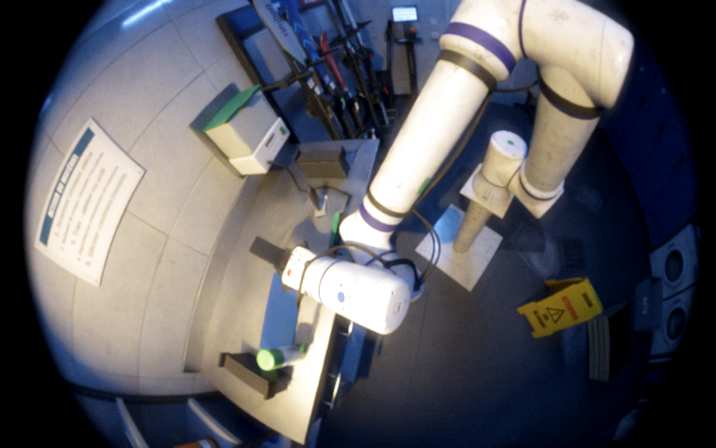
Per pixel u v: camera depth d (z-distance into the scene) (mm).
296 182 861
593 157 1424
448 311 1268
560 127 211
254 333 606
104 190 254
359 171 842
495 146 593
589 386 535
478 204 888
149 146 395
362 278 309
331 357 611
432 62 1969
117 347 232
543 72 166
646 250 692
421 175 334
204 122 585
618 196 1110
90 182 197
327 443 924
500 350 1029
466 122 272
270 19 531
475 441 717
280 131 814
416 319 1297
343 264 361
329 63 1012
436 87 250
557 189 421
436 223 1588
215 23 435
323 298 340
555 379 745
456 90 235
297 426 418
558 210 1340
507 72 197
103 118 190
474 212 957
